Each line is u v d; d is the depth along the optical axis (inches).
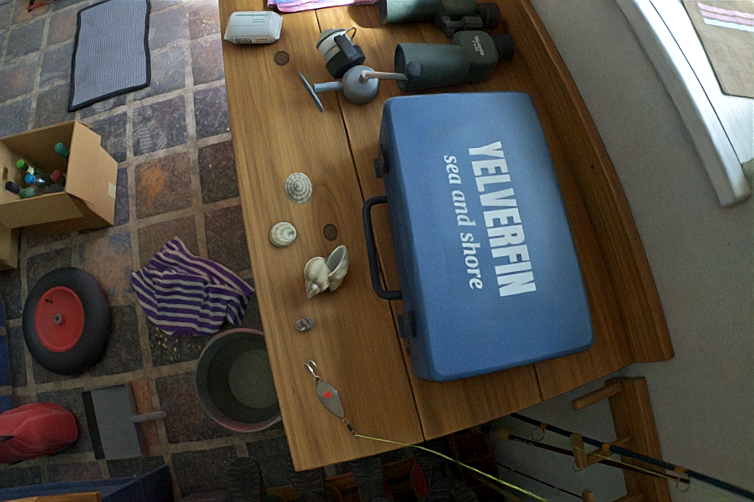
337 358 18.56
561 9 19.59
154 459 46.54
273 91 22.43
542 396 18.34
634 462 18.75
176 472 46.27
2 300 50.33
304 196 20.52
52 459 45.17
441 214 16.52
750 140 11.87
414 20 23.51
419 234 16.24
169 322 51.33
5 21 66.90
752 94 12.45
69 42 65.23
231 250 55.12
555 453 30.43
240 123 21.79
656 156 15.91
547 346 15.15
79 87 61.65
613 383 19.96
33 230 51.96
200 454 47.23
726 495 13.53
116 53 63.84
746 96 12.39
